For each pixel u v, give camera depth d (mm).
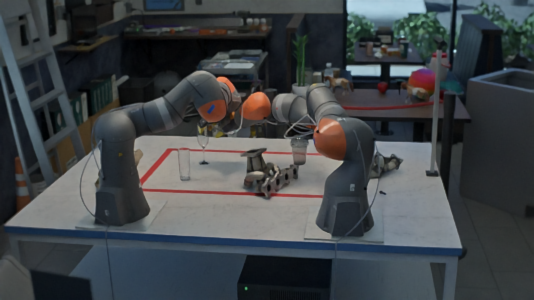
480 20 6252
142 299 3137
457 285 3640
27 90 4470
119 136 2603
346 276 3314
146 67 7417
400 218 2732
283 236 2595
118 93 6537
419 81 4504
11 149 4648
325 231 2603
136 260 3516
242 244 2594
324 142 2492
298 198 2959
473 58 5952
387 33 6719
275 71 7240
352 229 2491
